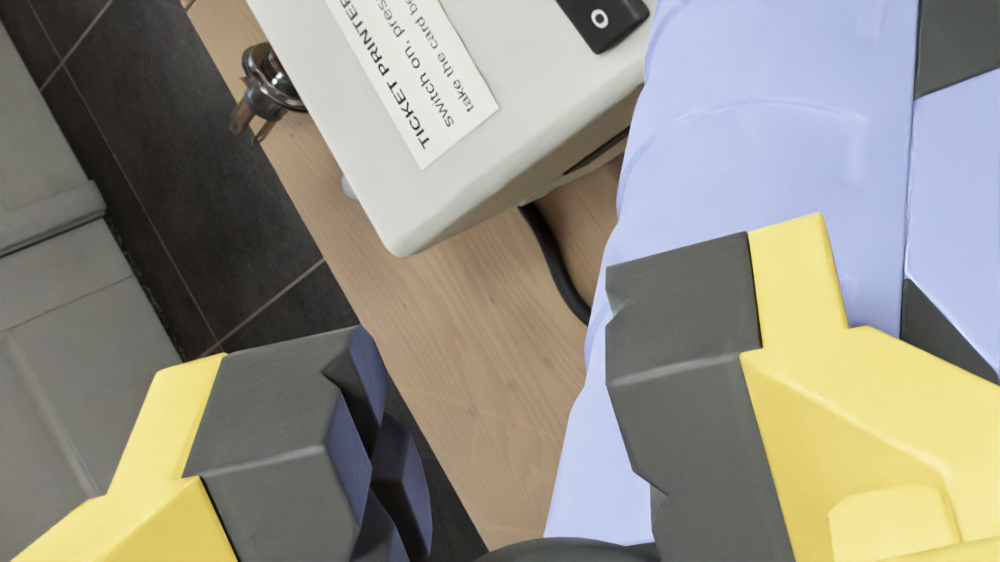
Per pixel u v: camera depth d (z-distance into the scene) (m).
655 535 0.112
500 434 0.858
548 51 0.572
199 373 0.123
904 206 0.158
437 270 0.848
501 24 0.582
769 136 0.162
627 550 0.119
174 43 2.601
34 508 2.651
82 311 2.806
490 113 0.600
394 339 0.889
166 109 2.673
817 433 0.100
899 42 0.172
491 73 0.593
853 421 0.095
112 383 2.789
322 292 2.562
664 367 0.106
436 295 0.854
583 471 0.145
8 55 2.896
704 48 0.173
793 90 0.165
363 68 0.637
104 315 2.824
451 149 0.620
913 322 0.149
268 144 0.904
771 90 0.165
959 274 0.154
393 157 0.642
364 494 0.116
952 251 0.156
